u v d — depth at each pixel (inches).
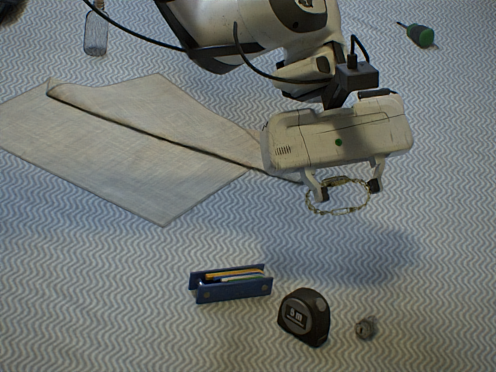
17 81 91.94
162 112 90.30
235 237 79.98
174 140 87.51
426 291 77.89
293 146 73.63
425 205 85.43
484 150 92.06
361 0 109.57
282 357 71.47
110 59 96.13
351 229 82.18
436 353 73.33
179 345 71.24
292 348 72.18
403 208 84.83
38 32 98.14
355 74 70.01
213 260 77.82
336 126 74.60
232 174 85.52
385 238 81.83
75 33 98.73
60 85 90.33
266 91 95.09
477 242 82.71
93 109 89.20
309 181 73.83
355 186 86.26
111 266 76.16
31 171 83.09
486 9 111.16
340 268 78.71
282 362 71.13
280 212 82.75
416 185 87.27
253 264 76.01
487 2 112.34
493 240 83.11
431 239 82.36
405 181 87.50
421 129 93.37
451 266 80.27
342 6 108.19
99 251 77.18
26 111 88.74
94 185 82.57
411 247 81.39
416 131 93.05
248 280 74.73
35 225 78.49
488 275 79.97
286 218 82.29
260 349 71.78
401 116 75.51
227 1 72.97
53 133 86.91
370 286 77.62
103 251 77.23
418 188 87.00
